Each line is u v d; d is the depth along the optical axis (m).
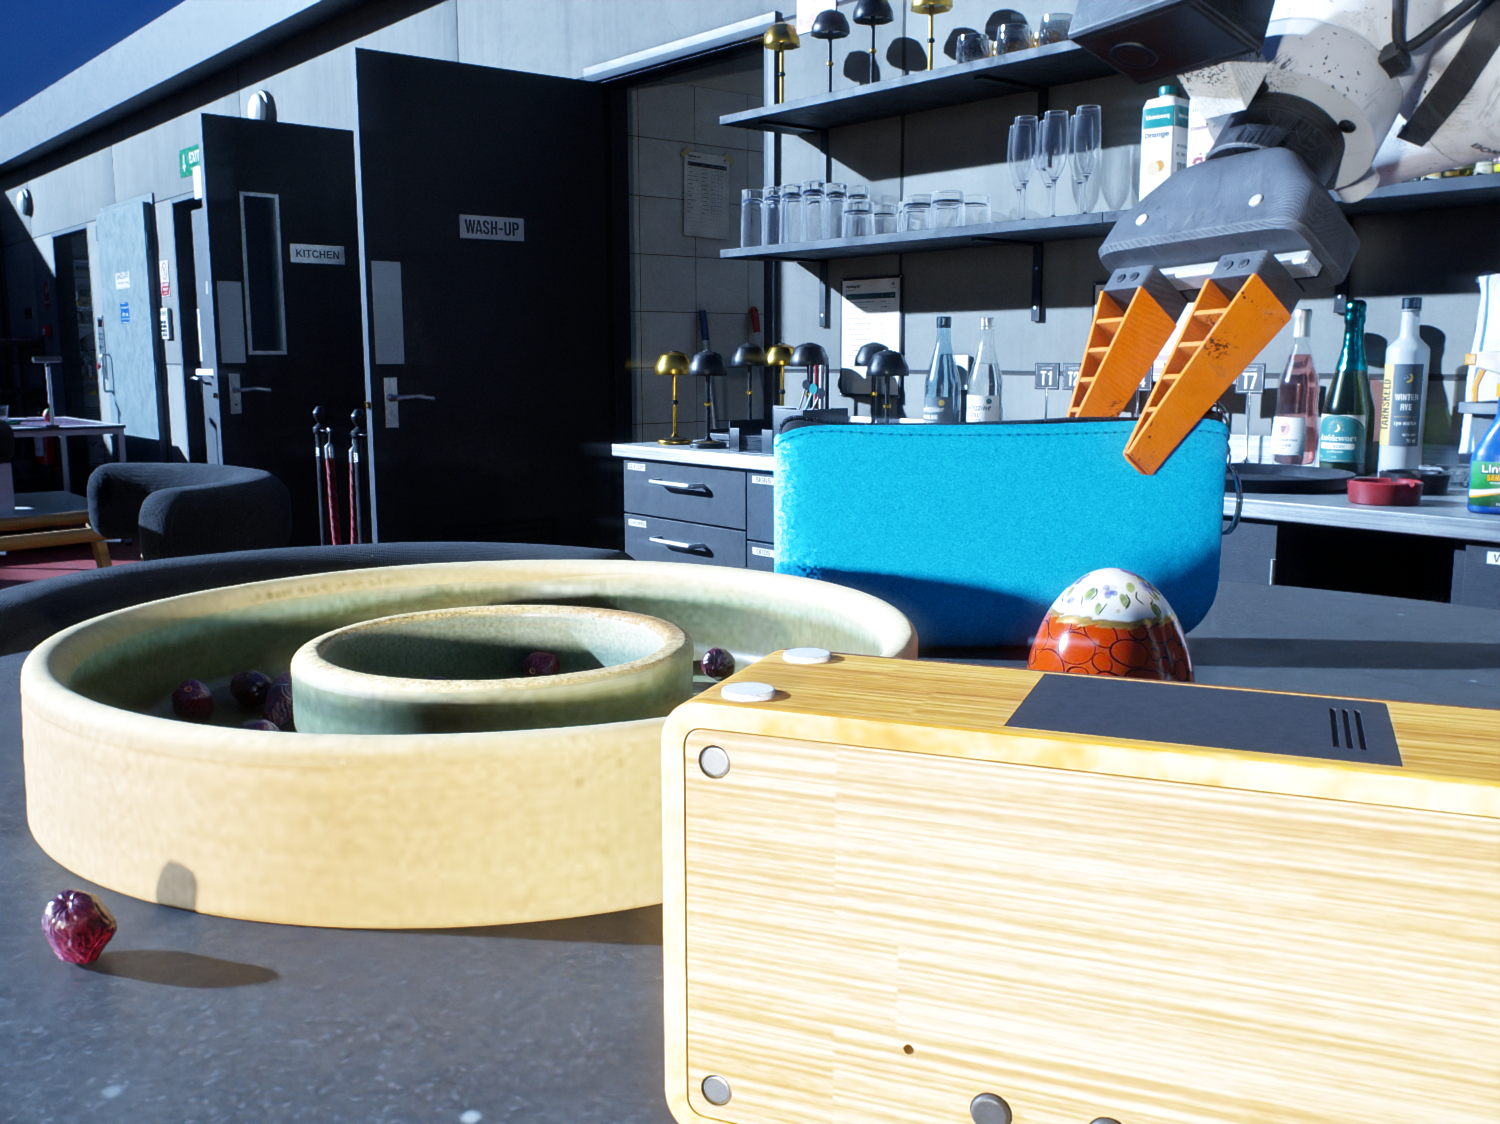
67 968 0.265
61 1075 0.225
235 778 0.282
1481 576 1.832
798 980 0.195
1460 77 0.582
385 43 5.445
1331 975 0.166
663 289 4.786
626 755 0.287
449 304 4.067
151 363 8.093
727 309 4.985
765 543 3.000
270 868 0.283
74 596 0.872
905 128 3.341
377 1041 0.236
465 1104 0.216
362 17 5.580
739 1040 0.200
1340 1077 0.167
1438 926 0.161
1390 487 1.951
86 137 8.862
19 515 7.777
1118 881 0.175
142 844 0.294
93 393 13.894
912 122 3.321
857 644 0.431
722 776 0.196
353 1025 0.242
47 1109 0.215
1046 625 0.361
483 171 4.082
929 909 0.185
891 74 3.358
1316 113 0.554
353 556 1.043
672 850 0.200
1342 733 0.177
